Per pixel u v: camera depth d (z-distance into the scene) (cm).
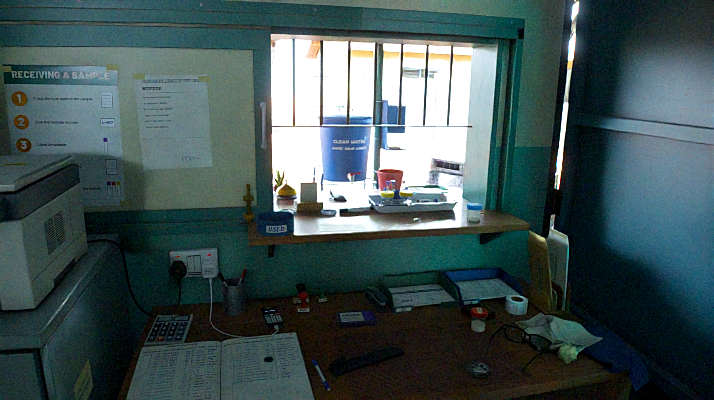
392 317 146.0
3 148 127.3
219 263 152.5
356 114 316.2
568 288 148.6
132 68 130.4
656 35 129.8
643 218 137.2
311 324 140.6
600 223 156.3
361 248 162.7
